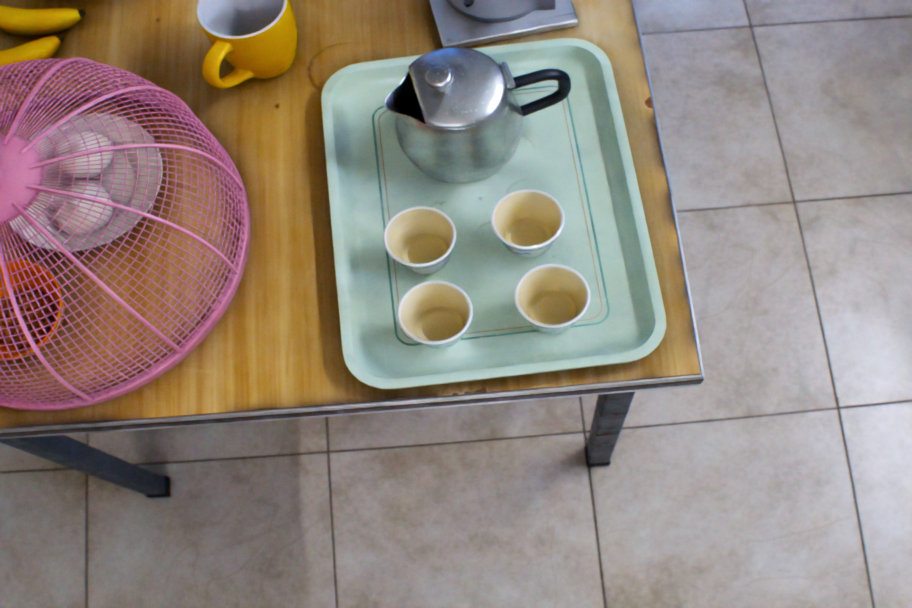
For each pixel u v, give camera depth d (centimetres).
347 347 96.0
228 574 165.3
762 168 183.1
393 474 169.1
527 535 163.9
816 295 174.0
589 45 105.5
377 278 100.4
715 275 176.8
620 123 102.0
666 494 164.4
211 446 173.1
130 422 97.8
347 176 104.0
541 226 100.2
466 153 97.0
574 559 162.0
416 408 99.3
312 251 102.4
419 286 93.9
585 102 105.4
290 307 100.5
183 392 98.3
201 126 100.0
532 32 108.7
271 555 165.9
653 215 100.8
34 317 100.8
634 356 93.6
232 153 107.0
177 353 98.2
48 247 102.8
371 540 165.5
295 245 102.7
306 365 98.3
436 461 169.3
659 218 100.7
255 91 109.5
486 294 98.9
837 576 157.4
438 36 110.1
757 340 172.1
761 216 179.9
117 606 164.7
